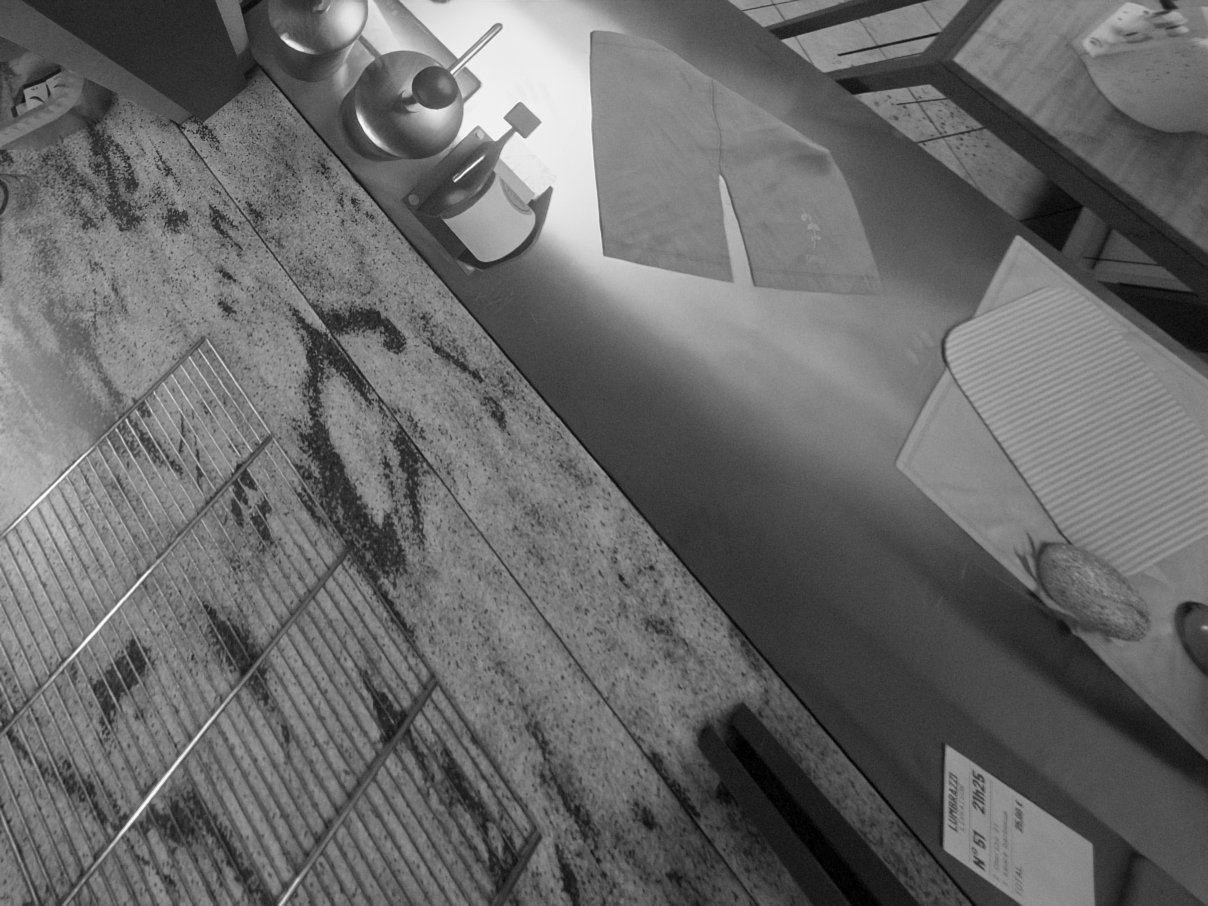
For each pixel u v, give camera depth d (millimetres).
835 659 438
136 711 424
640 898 386
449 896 387
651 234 573
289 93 642
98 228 577
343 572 461
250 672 430
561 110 633
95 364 525
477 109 633
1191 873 391
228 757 415
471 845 395
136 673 433
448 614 449
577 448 497
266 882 389
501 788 409
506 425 504
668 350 530
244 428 503
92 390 516
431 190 591
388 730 421
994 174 1453
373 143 462
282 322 540
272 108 634
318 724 423
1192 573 460
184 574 459
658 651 440
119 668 436
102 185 596
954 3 1674
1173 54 577
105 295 550
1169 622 447
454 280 556
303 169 604
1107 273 1127
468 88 641
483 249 480
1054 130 604
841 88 645
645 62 649
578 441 519
